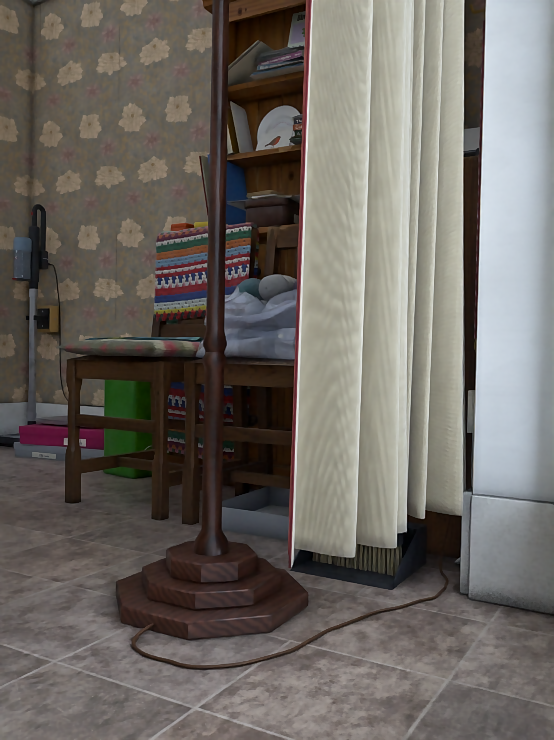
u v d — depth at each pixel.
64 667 1.011
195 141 3.053
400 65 1.053
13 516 1.933
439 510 1.324
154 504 1.929
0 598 1.288
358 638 1.137
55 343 3.497
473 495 1.328
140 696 0.930
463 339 1.409
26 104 3.530
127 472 2.573
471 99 2.457
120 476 2.599
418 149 1.236
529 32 1.287
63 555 1.570
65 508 2.045
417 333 1.285
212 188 1.260
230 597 1.179
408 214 1.227
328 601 1.307
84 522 1.880
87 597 1.303
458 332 1.303
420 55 1.231
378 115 1.062
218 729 0.851
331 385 1.018
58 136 3.470
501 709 0.914
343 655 1.071
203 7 3.024
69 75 3.427
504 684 0.985
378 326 1.066
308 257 1.038
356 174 0.997
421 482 1.269
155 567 1.297
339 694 0.946
